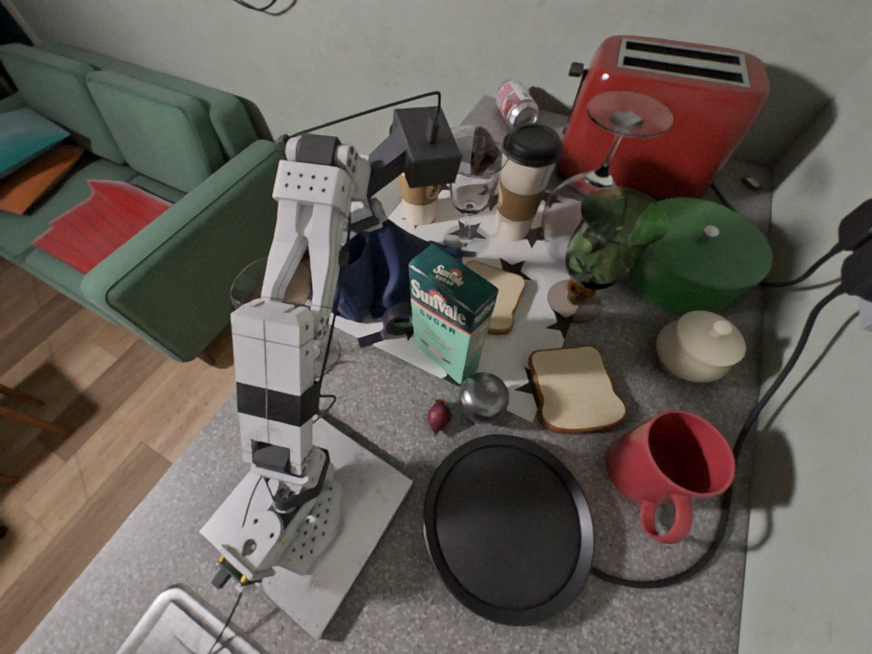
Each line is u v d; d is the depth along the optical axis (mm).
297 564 360
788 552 338
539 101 836
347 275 491
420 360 506
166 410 1423
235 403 480
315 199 270
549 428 447
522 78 815
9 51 1341
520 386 483
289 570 358
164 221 1110
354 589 373
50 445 1359
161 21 1201
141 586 378
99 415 1417
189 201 1155
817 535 319
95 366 1529
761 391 471
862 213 342
